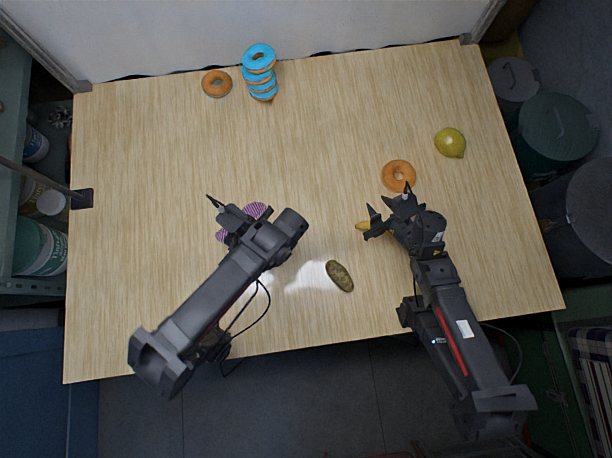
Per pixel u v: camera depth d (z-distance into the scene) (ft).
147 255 2.982
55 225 4.149
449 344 1.882
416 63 3.485
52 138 4.456
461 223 3.042
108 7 2.675
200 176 3.173
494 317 2.831
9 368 3.616
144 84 3.437
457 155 3.075
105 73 3.349
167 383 1.431
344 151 3.232
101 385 5.093
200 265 2.957
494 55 5.446
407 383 5.078
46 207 3.676
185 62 3.367
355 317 2.837
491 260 2.954
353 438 4.893
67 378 2.726
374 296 2.880
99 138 3.282
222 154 3.231
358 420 4.953
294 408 4.998
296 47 3.352
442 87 3.409
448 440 4.880
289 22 3.056
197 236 3.024
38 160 4.365
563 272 4.004
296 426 4.937
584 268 3.667
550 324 4.010
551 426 4.210
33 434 3.818
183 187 3.146
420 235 2.122
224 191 3.133
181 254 2.983
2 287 2.699
